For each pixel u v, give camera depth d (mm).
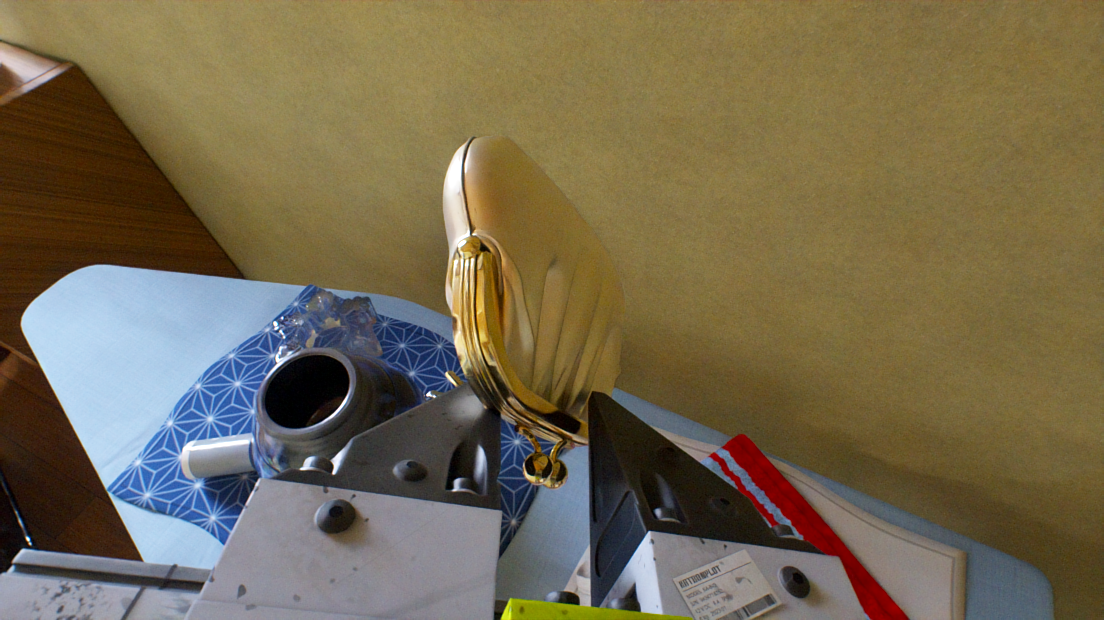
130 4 533
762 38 295
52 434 1335
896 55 273
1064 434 413
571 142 413
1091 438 405
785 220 379
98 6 561
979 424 446
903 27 263
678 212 418
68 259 745
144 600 82
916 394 453
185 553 457
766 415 581
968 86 269
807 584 102
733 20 295
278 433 382
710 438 515
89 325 593
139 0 521
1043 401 398
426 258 656
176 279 630
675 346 559
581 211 467
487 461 115
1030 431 427
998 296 350
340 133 539
